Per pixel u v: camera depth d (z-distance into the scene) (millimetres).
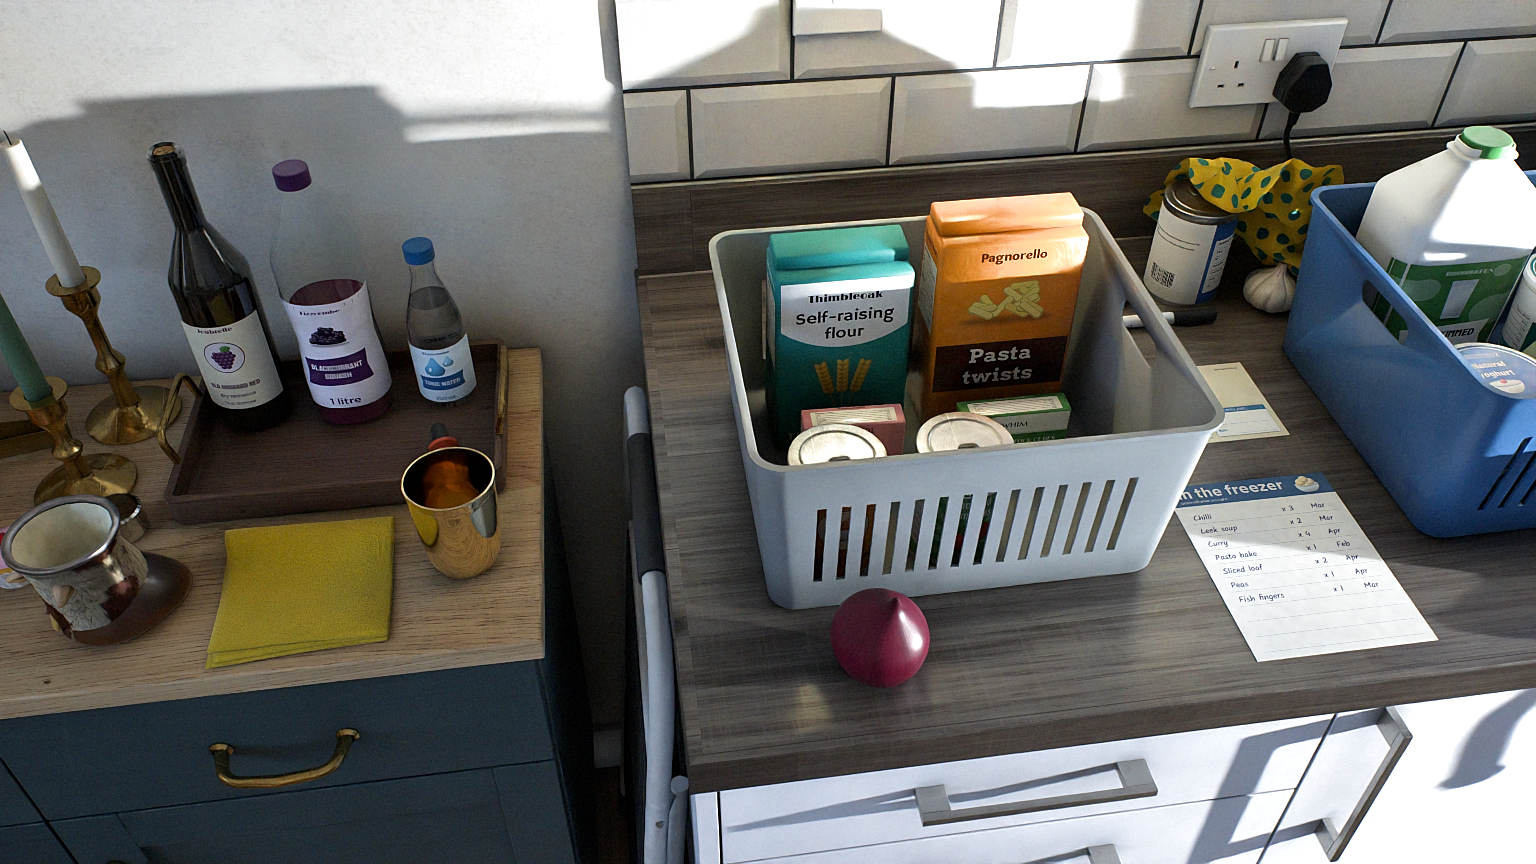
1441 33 1262
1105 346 1063
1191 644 938
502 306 1323
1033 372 1078
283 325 1299
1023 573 966
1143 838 1071
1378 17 1240
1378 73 1281
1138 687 908
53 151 1137
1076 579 987
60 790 1096
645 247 1279
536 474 1206
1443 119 1335
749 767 866
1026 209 1001
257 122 1147
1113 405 1052
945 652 931
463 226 1252
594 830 1630
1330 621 955
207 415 1246
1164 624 953
